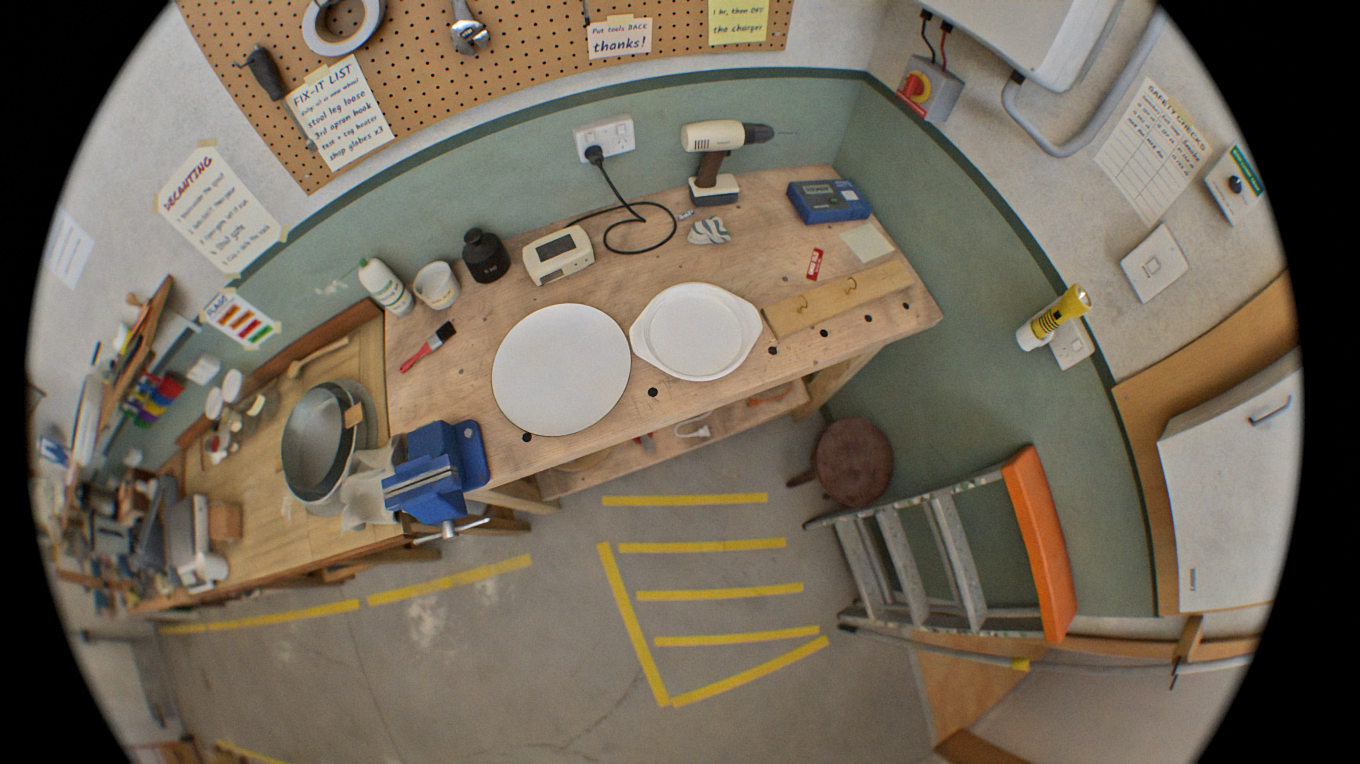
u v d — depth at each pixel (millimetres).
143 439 516
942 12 268
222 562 576
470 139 553
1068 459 499
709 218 798
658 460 1330
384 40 292
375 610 1347
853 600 1361
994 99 375
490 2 318
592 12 394
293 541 637
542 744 1183
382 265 638
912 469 1079
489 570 1427
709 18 448
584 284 772
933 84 433
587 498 1521
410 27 296
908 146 640
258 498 667
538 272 733
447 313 763
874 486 1081
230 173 301
